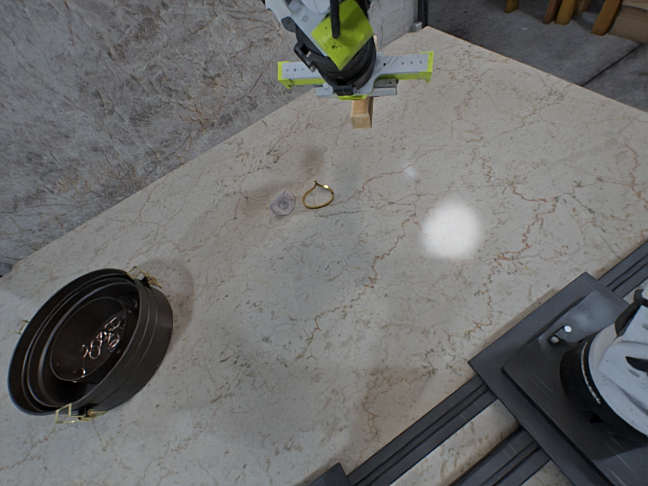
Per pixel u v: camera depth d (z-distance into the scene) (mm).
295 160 635
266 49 640
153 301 468
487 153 532
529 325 346
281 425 382
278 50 654
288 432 377
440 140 572
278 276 497
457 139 564
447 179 522
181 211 632
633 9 1682
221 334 466
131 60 536
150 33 525
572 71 1741
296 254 512
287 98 740
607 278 358
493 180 500
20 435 454
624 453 264
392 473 309
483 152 535
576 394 276
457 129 577
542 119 544
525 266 417
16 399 404
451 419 322
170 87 595
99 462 409
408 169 553
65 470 413
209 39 575
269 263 514
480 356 341
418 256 460
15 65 467
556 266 408
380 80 354
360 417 368
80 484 400
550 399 295
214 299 502
